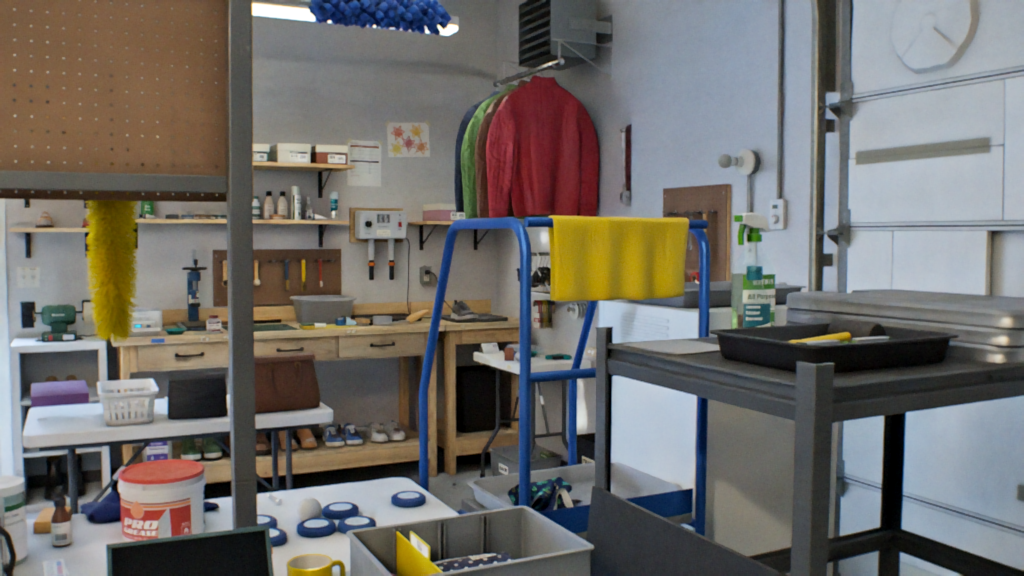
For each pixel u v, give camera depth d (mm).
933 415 2836
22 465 4363
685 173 4064
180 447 4908
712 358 1615
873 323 1660
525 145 4526
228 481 5020
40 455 4402
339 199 5400
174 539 1396
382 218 5363
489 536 1721
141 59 1523
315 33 5283
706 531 2238
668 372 1624
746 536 2299
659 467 2346
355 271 5468
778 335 1694
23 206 4629
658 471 2351
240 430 1571
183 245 5007
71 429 2995
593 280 1908
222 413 3227
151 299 4944
